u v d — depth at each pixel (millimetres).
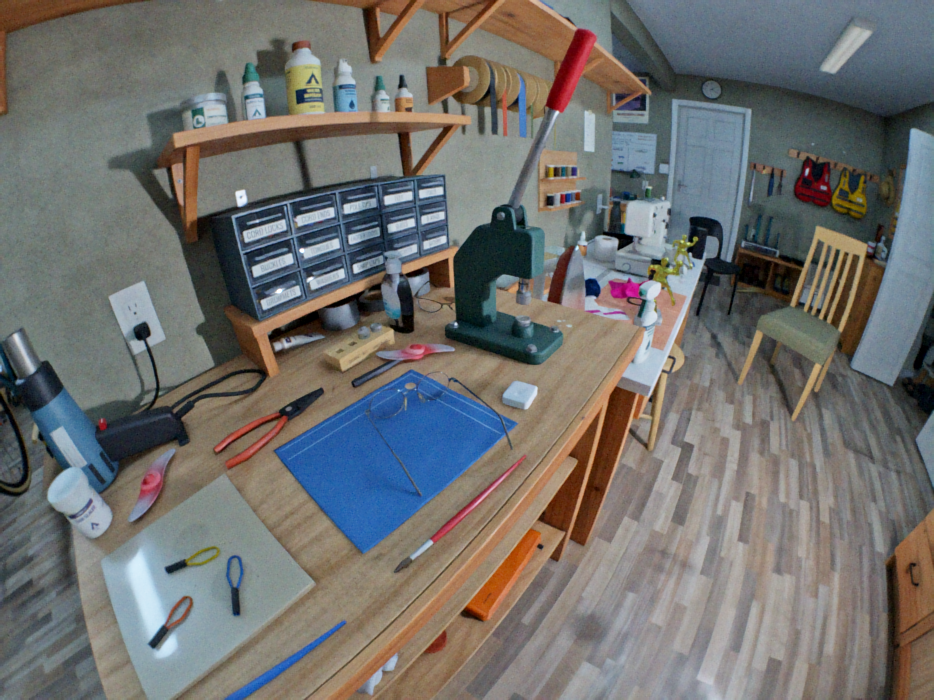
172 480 359
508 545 662
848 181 2143
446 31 703
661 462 1460
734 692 600
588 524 1093
